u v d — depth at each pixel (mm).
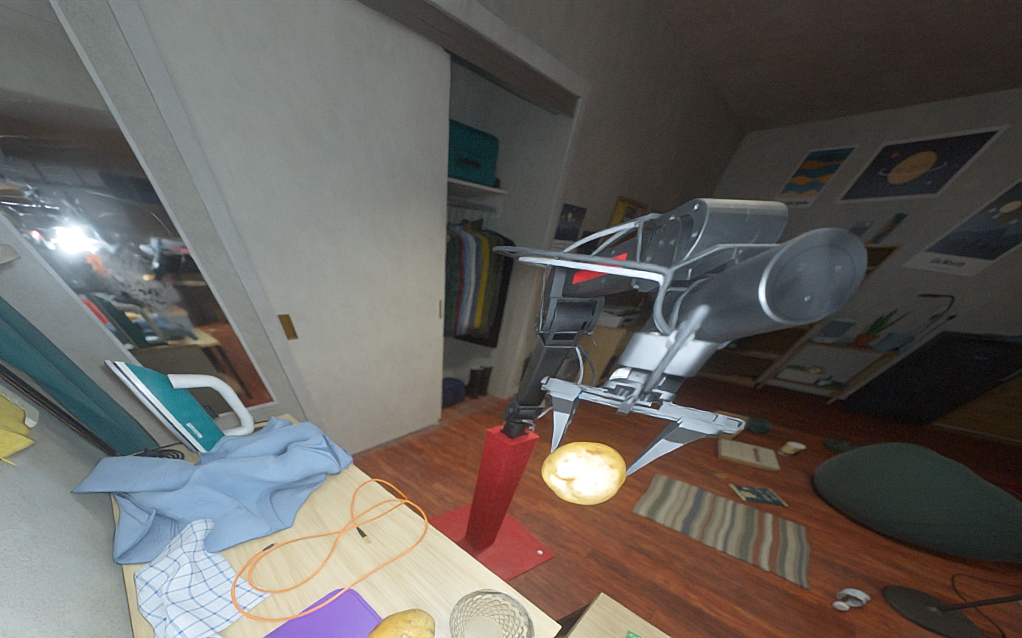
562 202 1660
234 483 520
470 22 927
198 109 729
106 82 627
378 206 1109
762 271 163
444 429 2225
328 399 1514
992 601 994
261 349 1149
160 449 662
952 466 1257
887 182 2199
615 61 1329
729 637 1037
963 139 1949
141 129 687
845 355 2796
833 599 1167
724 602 1144
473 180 1587
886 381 2453
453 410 2504
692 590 1182
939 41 1434
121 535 421
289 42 752
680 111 1803
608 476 235
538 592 1158
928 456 1319
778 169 2480
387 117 965
